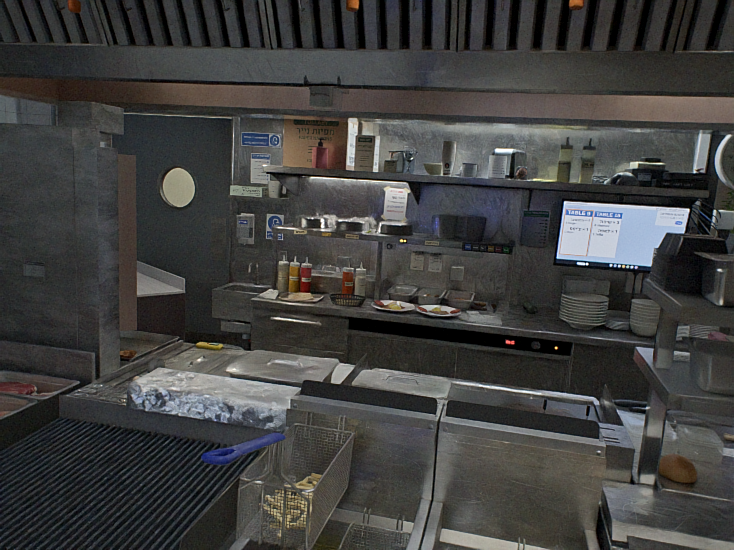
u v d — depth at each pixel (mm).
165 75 1789
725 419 2228
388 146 4152
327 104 1685
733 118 2460
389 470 1579
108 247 2171
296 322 3715
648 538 1365
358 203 4261
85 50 1803
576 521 1482
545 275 4034
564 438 1466
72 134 2076
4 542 1308
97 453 1677
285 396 1827
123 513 1432
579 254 3519
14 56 1875
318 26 1642
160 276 4339
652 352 1813
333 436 1537
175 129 4538
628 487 1689
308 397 1637
